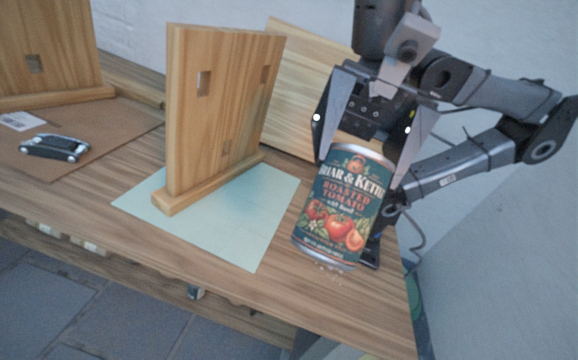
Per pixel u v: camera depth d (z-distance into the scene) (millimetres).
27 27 480
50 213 389
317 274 454
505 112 378
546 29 611
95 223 399
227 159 532
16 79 506
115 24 836
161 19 796
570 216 610
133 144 566
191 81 339
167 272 399
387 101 269
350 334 390
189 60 318
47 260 1060
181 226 442
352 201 207
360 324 407
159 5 775
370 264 497
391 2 267
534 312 604
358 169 209
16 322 884
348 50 698
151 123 640
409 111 263
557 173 680
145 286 949
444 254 977
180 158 405
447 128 790
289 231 512
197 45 316
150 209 449
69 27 531
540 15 599
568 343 522
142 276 972
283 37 464
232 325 939
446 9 631
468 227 911
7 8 447
